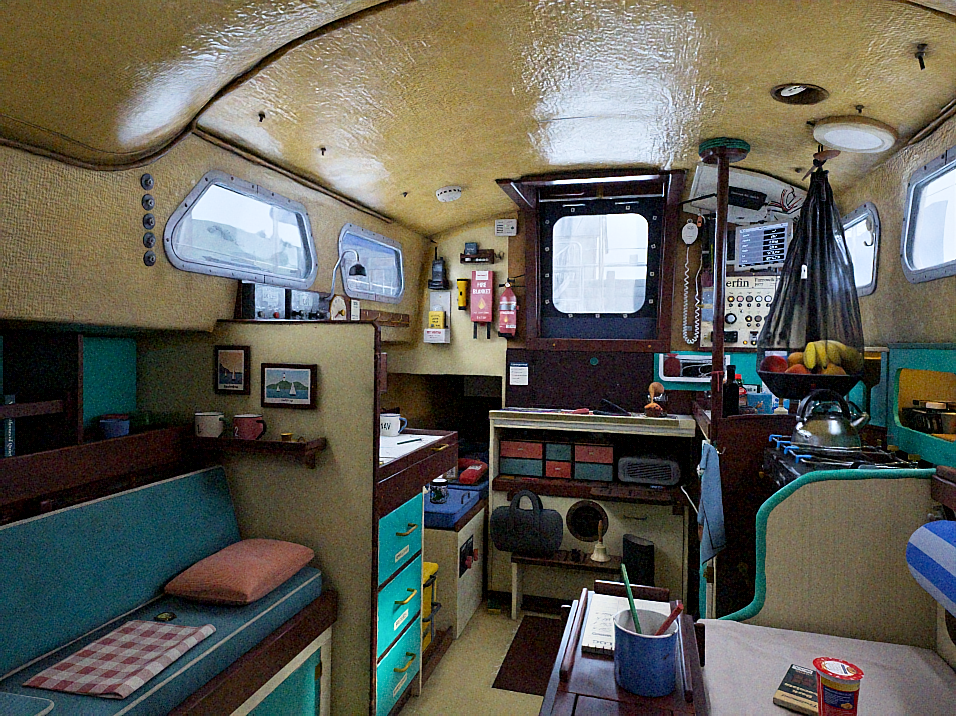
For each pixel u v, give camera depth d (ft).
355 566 5.743
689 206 9.626
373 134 6.314
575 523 9.187
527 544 8.817
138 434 5.334
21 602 3.974
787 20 4.138
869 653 4.396
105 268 4.765
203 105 5.041
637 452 9.538
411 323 10.787
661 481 9.159
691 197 9.033
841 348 6.188
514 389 10.393
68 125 4.032
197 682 4.213
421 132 6.465
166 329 5.528
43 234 4.256
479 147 7.088
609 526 9.036
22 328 4.894
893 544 4.616
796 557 4.783
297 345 5.851
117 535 4.710
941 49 4.063
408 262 10.192
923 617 4.579
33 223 4.175
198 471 5.682
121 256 4.887
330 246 7.815
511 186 8.628
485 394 12.394
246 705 4.602
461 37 4.683
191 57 3.791
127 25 3.379
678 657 3.063
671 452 9.786
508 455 9.757
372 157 6.886
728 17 4.220
